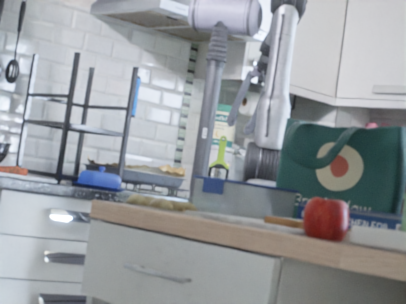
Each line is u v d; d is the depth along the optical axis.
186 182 4.180
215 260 1.516
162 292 1.602
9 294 2.908
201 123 2.967
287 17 2.999
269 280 1.423
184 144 4.154
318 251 1.359
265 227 1.519
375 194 1.923
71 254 3.039
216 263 1.513
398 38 4.139
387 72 4.164
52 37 3.621
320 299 1.507
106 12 3.659
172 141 4.100
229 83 4.316
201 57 4.137
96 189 3.128
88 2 3.736
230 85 4.322
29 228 2.945
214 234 1.526
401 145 1.885
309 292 1.485
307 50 4.211
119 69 3.865
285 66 2.987
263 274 1.433
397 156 1.884
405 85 4.079
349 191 1.973
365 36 4.285
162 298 1.600
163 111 4.050
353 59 4.322
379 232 1.335
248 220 1.596
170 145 4.096
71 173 3.736
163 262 1.611
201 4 2.991
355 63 4.310
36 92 3.589
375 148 1.927
